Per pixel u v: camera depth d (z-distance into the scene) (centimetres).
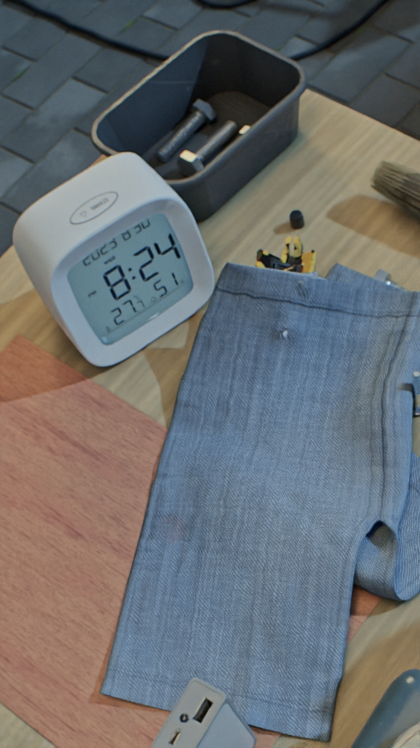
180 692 64.3
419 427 69.4
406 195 71.7
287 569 64.8
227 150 69.8
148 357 71.8
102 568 67.2
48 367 71.8
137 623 65.6
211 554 66.1
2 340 72.8
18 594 66.9
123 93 176.7
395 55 176.7
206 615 65.5
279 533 65.2
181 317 72.0
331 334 69.3
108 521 68.1
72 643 65.8
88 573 67.1
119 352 70.9
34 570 67.3
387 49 177.3
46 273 62.5
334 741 63.5
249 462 67.4
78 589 66.8
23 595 66.9
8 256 75.1
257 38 179.5
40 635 66.0
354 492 66.9
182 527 67.0
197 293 71.5
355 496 66.7
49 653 65.6
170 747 52.4
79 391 71.1
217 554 66.0
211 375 69.3
